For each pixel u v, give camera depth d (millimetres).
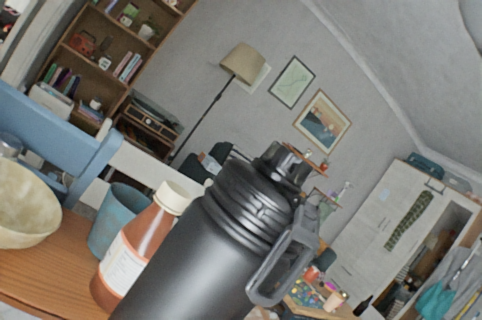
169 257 168
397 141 3700
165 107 2451
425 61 2158
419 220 3038
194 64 2412
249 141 2865
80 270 332
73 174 407
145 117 2003
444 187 2974
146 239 293
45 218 314
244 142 2849
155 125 2050
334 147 3271
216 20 2339
